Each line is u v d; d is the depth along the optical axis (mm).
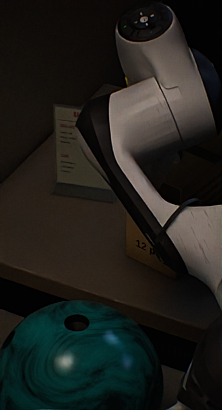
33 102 1808
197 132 1182
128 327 1219
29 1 1689
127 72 1239
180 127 1172
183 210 1088
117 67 2121
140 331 1237
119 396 1163
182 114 1167
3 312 1557
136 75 1228
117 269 1567
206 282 1074
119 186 1140
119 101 1180
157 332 1748
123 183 1136
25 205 1704
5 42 1654
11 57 1687
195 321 1470
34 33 1739
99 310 1224
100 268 1569
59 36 1831
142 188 1125
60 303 1244
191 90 1167
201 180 1486
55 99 1888
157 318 1490
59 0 1791
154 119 1167
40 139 1876
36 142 1864
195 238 1064
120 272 1561
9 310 1877
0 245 1613
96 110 1178
